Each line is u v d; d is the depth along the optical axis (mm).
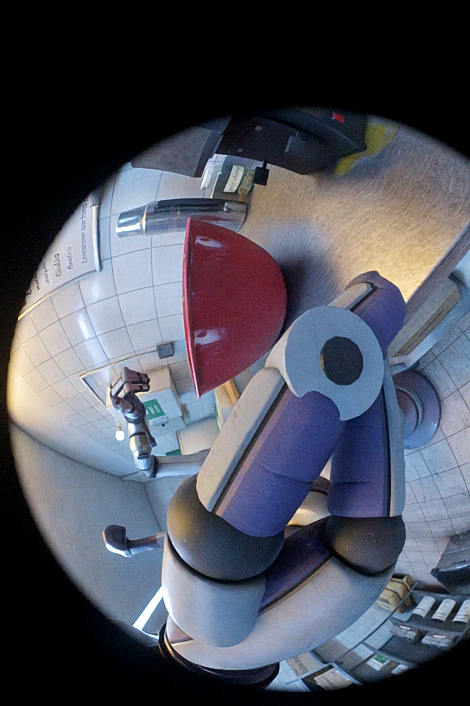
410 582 983
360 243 125
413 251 91
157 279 392
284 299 217
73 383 363
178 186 151
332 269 164
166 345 637
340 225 130
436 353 748
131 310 409
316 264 179
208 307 131
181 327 634
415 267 97
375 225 103
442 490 822
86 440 640
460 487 710
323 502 373
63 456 467
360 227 115
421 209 63
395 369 650
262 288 172
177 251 354
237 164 158
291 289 231
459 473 720
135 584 477
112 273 245
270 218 213
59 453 423
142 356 596
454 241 60
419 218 70
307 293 208
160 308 494
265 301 183
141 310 441
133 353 558
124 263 254
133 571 603
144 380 262
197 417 1379
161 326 562
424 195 52
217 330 151
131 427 316
